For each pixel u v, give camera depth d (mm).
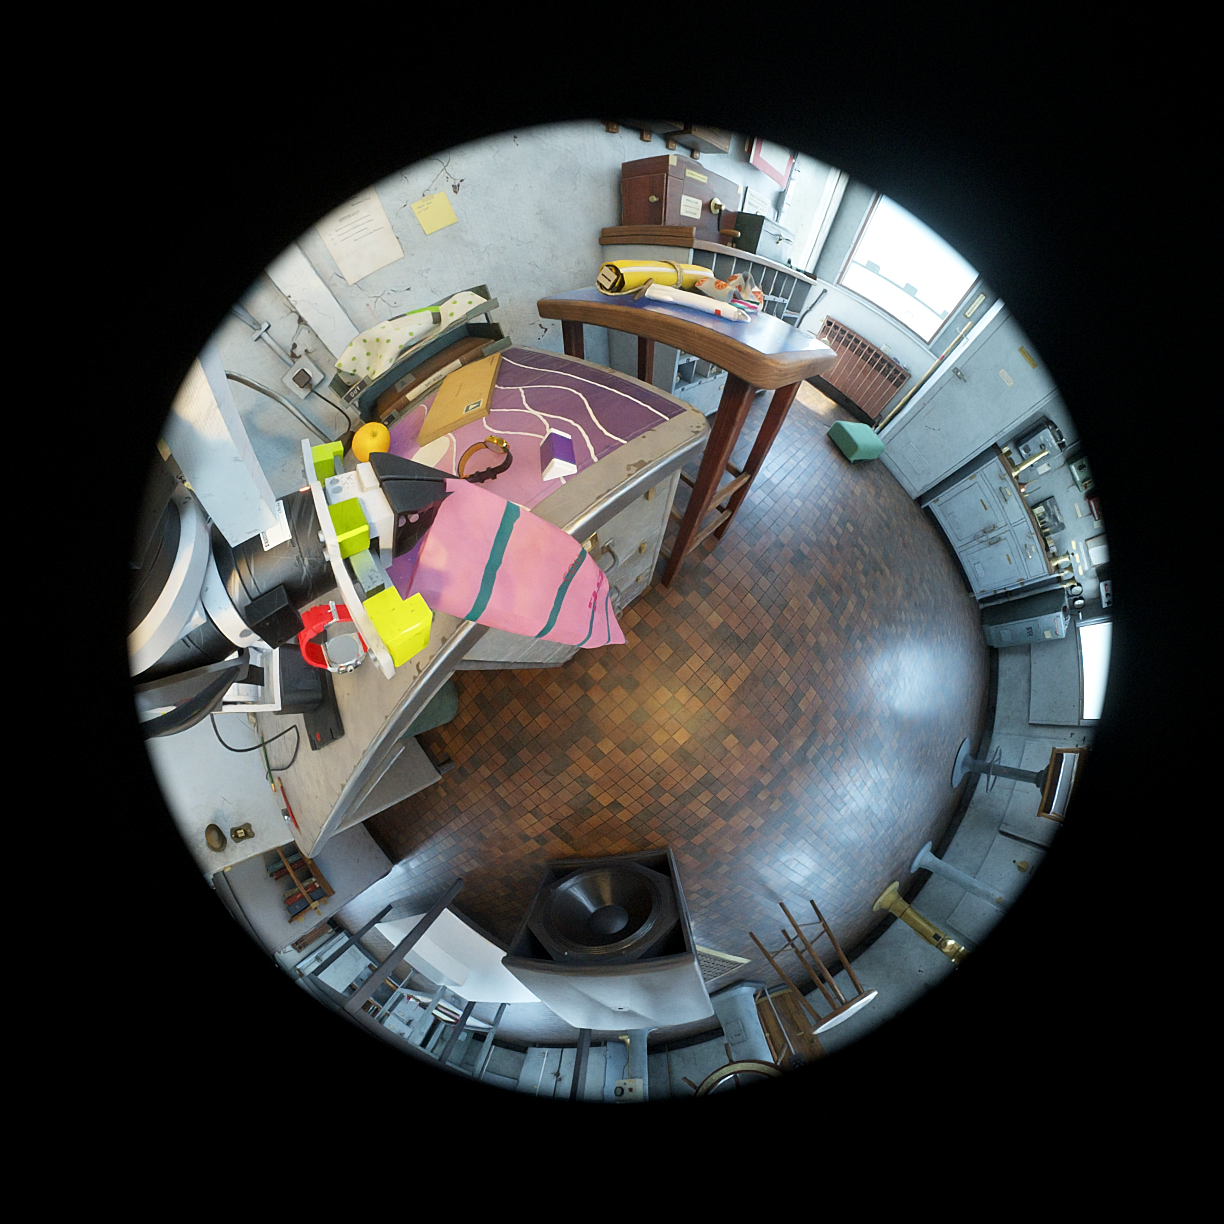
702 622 915
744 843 719
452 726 857
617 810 785
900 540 973
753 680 867
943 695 747
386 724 163
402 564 190
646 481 210
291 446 189
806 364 157
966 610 844
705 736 834
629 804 789
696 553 967
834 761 768
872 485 1057
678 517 578
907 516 1014
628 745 838
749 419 1139
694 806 777
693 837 744
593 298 192
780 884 628
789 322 602
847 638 877
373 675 170
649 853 709
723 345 158
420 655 173
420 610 78
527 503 195
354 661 157
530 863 723
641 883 551
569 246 214
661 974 178
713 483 406
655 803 787
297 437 191
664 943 294
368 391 241
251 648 72
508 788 806
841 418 1207
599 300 187
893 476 1091
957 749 621
